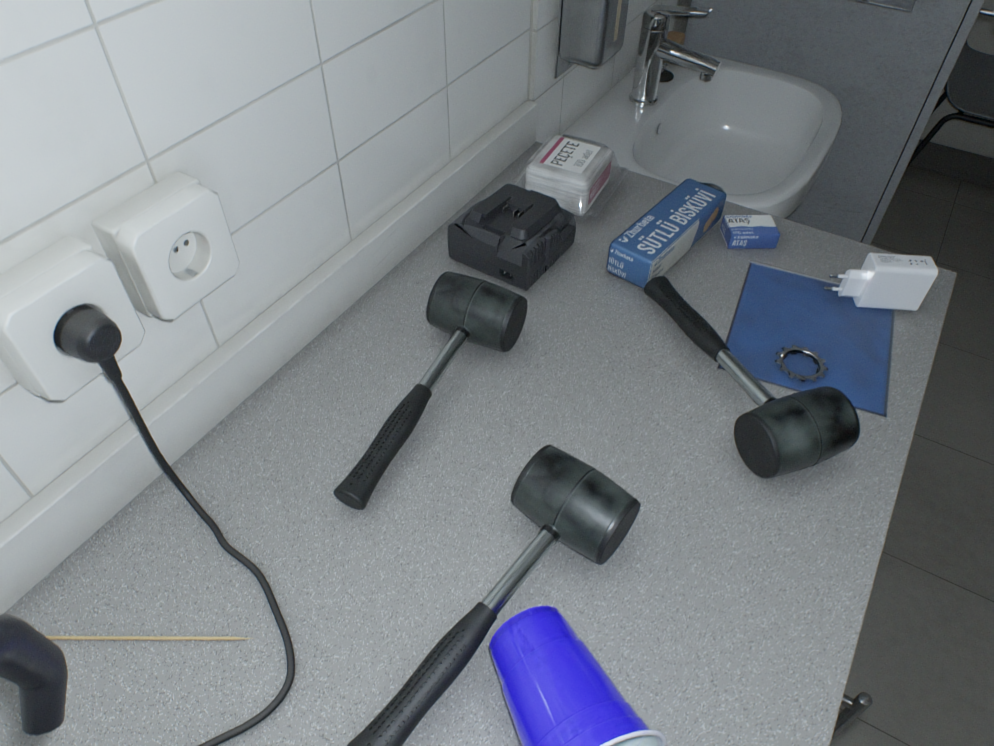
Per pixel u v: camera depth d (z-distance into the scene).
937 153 2.718
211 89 0.578
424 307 0.833
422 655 0.560
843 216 1.581
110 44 0.494
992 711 1.415
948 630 1.526
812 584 0.604
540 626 0.511
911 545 1.663
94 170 0.519
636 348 0.792
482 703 0.536
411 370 0.765
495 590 0.562
